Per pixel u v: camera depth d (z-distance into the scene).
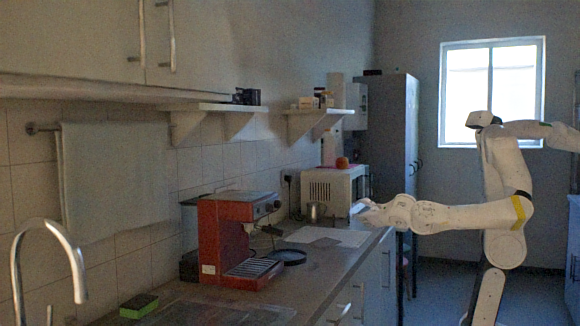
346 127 3.418
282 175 2.365
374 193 3.569
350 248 1.864
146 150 1.302
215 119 1.763
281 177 2.364
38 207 1.057
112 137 1.182
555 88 3.902
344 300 1.646
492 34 4.056
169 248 1.517
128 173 1.234
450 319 3.201
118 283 1.304
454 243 4.362
